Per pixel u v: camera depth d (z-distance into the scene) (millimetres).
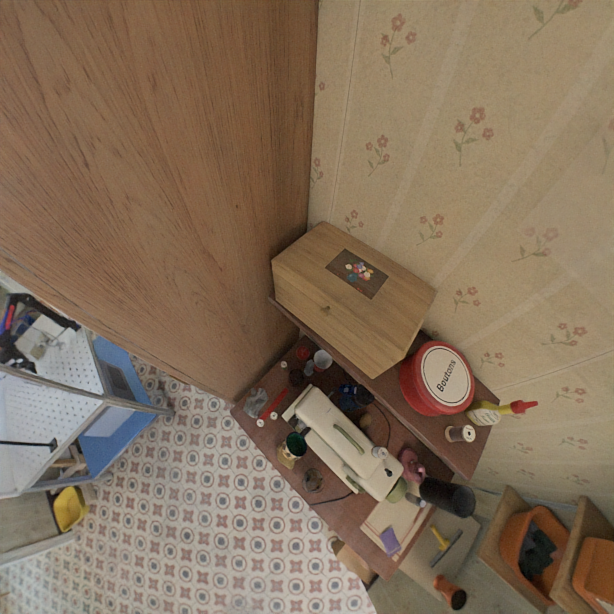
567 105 72
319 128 279
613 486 157
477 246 225
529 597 258
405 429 747
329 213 399
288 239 452
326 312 301
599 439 170
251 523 1175
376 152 248
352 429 511
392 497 443
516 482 393
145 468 1332
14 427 751
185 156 191
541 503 333
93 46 73
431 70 134
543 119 93
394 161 239
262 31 137
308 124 272
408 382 328
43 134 88
